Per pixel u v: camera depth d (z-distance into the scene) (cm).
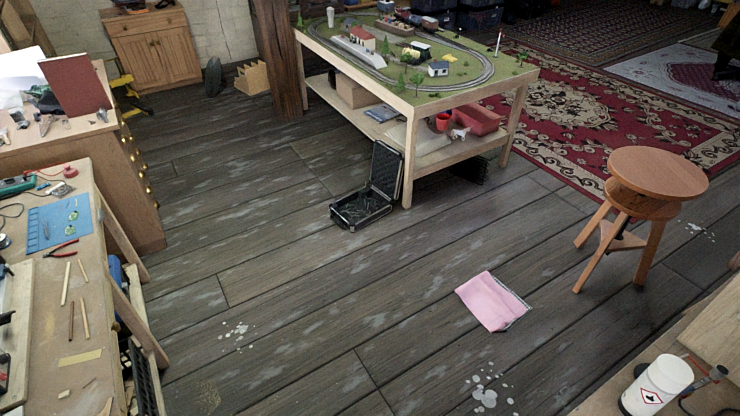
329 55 278.2
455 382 176.0
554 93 394.0
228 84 422.1
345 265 228.4
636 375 96.2
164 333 196.4
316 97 395.5
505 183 285.9
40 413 92.2
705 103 373.6
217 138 337.9
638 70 434.9
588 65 448.7
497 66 251.9
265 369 181.6
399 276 221.8
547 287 214.7
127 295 184.0
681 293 210.7
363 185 285.8
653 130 337.2
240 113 371.8
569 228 249.1
